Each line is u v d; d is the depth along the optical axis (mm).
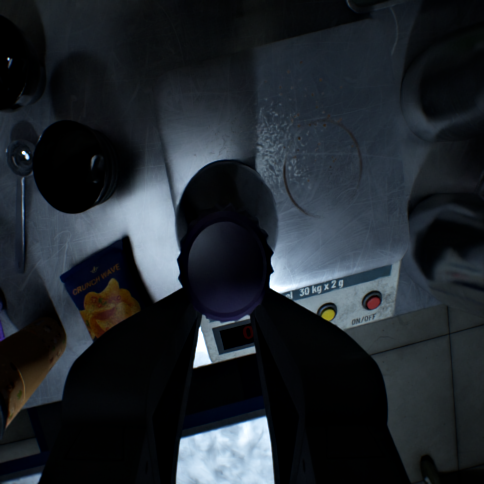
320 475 60
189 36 407
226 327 402
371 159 338
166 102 327
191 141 333
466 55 309
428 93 359
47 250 440
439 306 1357
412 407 1418
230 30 407
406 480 60
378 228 348
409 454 1450
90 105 416
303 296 391
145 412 67
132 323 92
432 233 375
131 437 66
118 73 411
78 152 399
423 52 389
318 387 68
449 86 330
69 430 66
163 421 99
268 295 118
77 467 60
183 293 119
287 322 95
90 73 411
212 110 329
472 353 1389
